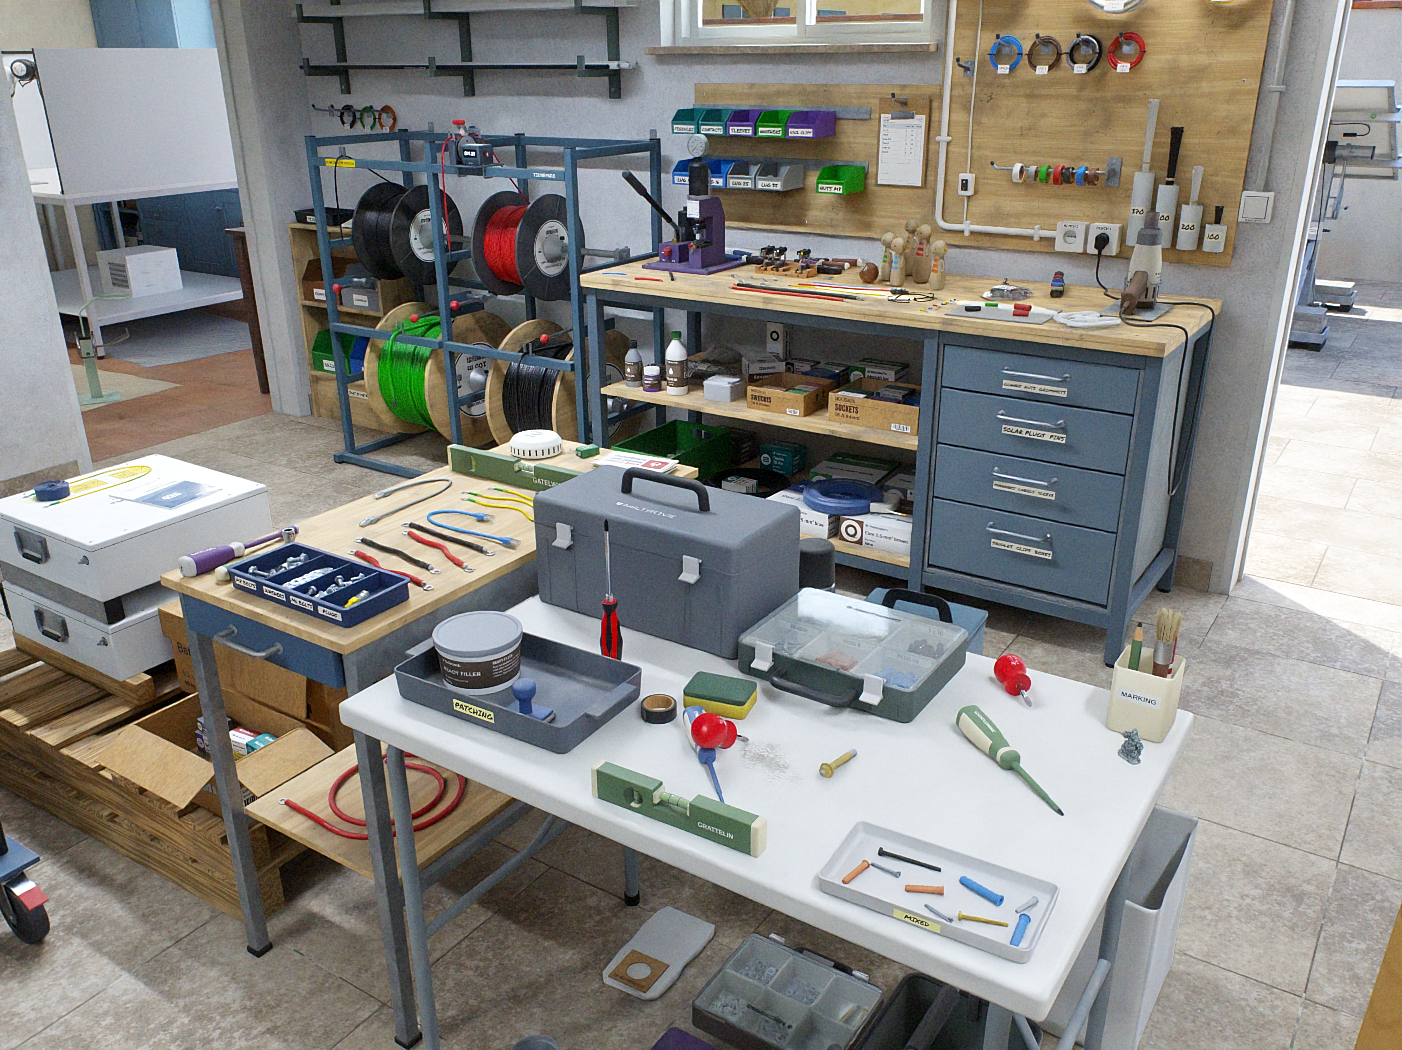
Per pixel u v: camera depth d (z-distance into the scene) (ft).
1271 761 8.981
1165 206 10.648
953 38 11.339
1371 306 24.838
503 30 14.420
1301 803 8.477
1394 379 19.336
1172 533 11.534
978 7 11.159
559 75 14.174
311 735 7.438
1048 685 5.381
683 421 13.836
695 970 6.977
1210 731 9.384
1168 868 6.796
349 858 6.350
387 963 6.256
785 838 4.346
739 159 13.102
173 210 26.914
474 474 7.529
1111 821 4.427
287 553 6.212
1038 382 9.907
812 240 13.006
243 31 15.683
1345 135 21.887
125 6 26.903
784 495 12.130
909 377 12.893
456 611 6.038
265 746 7.269
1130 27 10.490
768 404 11.711
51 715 8.440
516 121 14.768
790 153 12.745
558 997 6.786
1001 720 5.103
